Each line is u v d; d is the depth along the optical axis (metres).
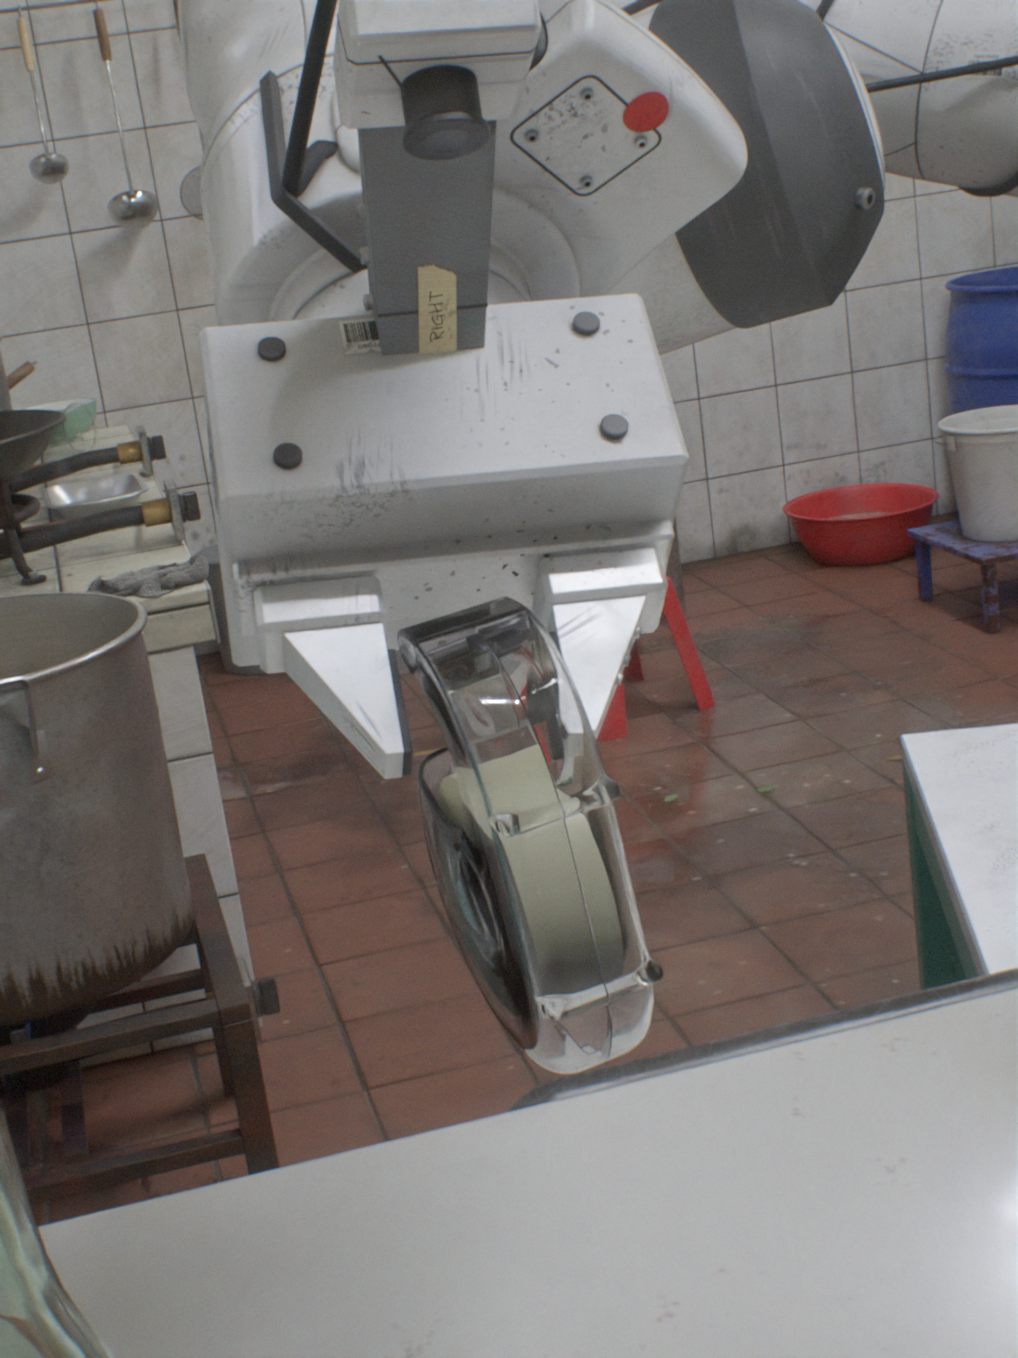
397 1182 0.578
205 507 4.509
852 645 3.990
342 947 2.871
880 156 0.557
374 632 0.412
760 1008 2.514
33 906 1.943
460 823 0.421
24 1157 2.024
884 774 3.263
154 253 4.345
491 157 0.402
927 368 4.859
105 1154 2.375
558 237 0.457
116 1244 0.565
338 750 3.767
